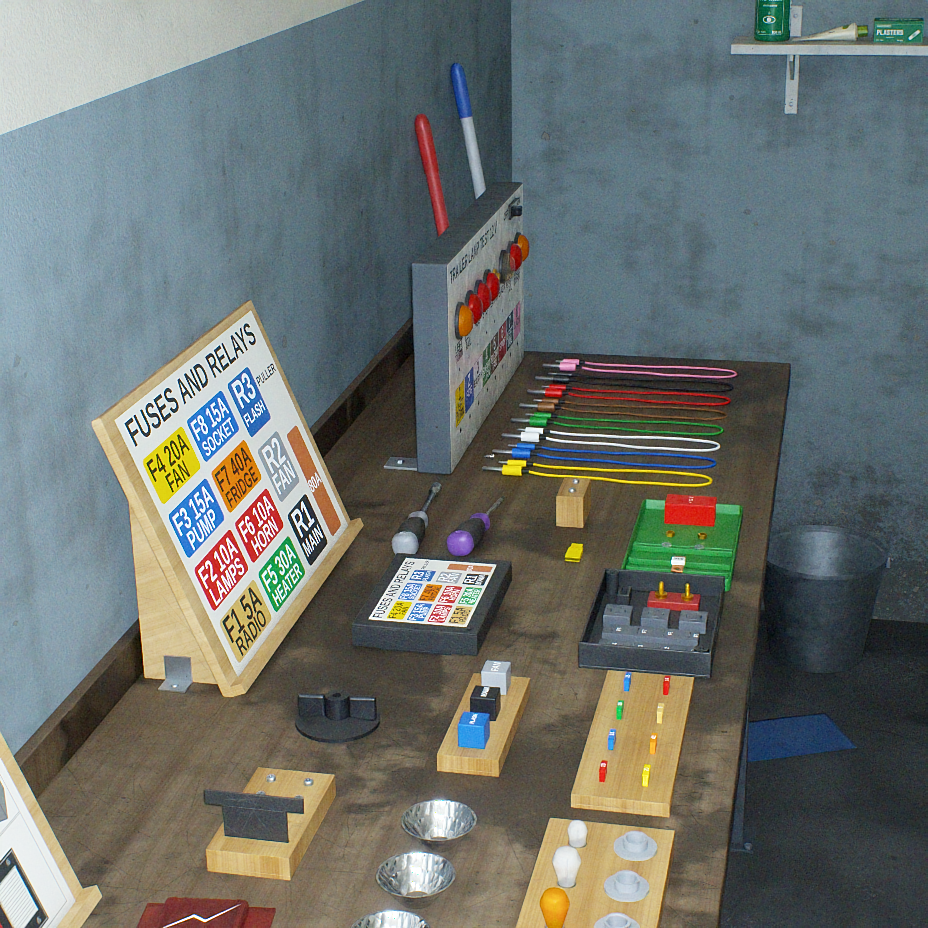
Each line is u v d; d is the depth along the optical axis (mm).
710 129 3682
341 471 2403
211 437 1908
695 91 3661
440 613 1895
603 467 2400
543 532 2184
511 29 3699
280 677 1824
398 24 2775
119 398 1771
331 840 1530
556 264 3858
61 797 1606
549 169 3787
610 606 1933
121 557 1800
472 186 3406
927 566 3917
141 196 1796
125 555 1810
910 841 3122
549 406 2624
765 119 3650
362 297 2660
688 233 3770
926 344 3742
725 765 1639
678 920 1410
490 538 2169
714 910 1422
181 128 1893
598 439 2509
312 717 1728
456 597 1933
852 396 3817
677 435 2519
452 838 1486
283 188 2251
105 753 1681
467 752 1635
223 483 1901
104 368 1730
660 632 1869
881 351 3769
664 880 1425
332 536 2128
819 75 3596
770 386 2729
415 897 1405
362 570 2082
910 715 3558
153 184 1825
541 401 2667
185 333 1940
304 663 1854
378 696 1780
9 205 1512
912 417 3805
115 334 1751
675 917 1414
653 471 2374
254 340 2091
